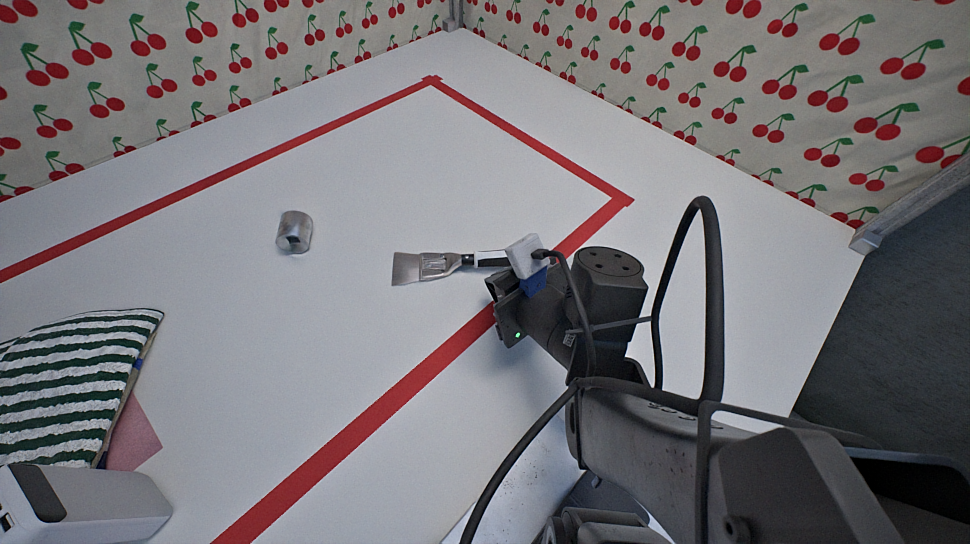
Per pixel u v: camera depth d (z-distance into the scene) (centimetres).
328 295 53.8
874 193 59.9
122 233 59.2
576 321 31.5
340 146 73.4
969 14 43.9
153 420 43.4
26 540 25.8
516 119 80.5
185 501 38.9
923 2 45.8
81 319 46.2
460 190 67.2
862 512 6.3
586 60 83.7
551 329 35.6
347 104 81.9
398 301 53.6
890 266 75.7
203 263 56.4
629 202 66.7
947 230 66.3
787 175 67.5
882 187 58.8
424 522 38.5
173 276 54.9
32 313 50.7
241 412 44.2
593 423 22.6
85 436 37.9
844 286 57.5
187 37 66.4
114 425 41.4
